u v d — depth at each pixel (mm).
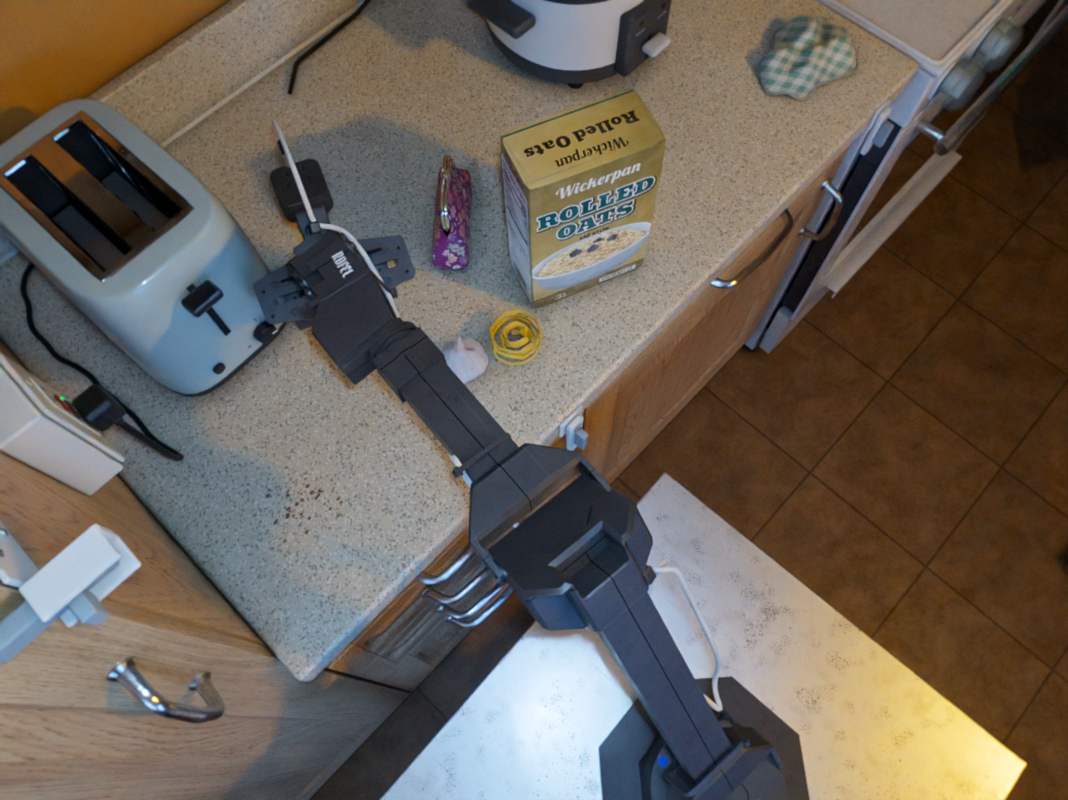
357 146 984
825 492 1747
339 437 836
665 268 911
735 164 967
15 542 421
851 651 838
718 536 887
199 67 954
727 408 1827
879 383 1846
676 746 597
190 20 928
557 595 517
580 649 842
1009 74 1208
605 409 1132
